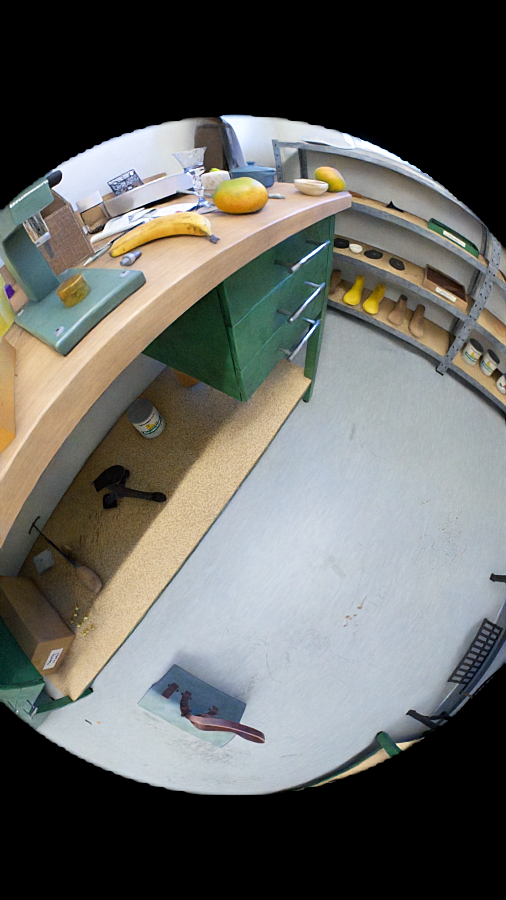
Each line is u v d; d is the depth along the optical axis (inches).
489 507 32.84
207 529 33.31
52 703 18.72
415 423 41.48
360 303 48.62
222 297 13.02
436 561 32.11
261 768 20.15
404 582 32.09
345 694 26.28
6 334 10.05
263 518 39.40
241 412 38.56
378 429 42.12
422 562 32.63
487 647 21.10
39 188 2.43
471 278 27.92
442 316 41.94
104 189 15.59
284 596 34.54
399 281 34.93
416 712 19.64
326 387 46.57
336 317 53.62
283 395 38.75
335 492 39.30
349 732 22.11
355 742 20.32
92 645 27.80
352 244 37.51
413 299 44.41
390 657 27.54
